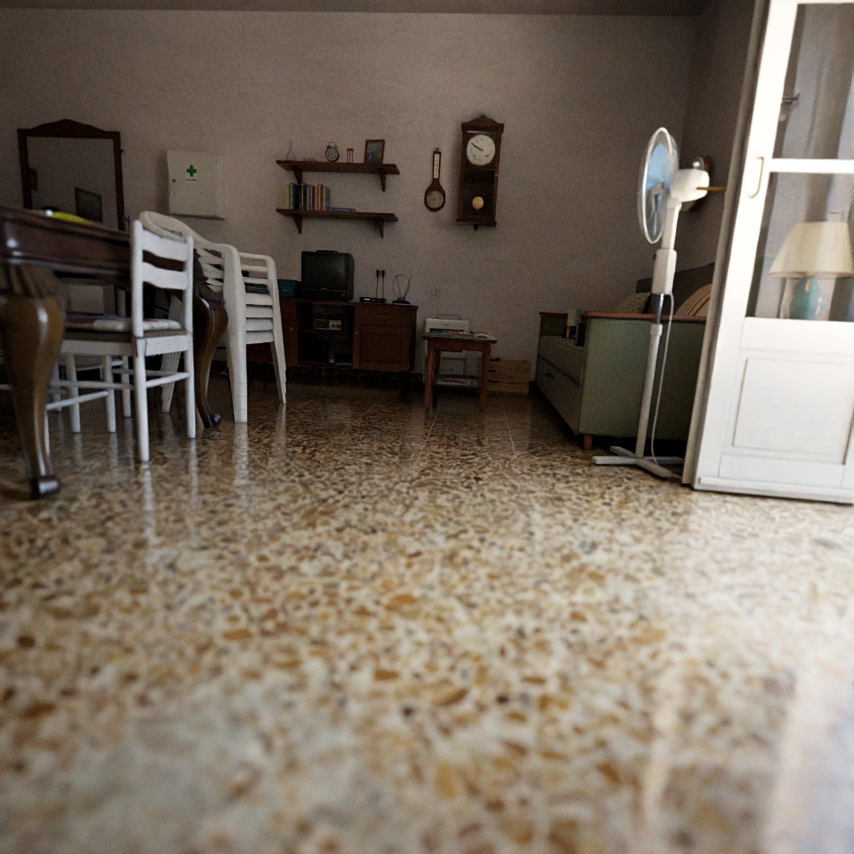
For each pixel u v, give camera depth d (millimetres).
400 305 3937
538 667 925
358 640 973
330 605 1082
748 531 1598
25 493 1586
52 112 4314
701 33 3714
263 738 743
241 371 2620
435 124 4076
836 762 756
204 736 741
